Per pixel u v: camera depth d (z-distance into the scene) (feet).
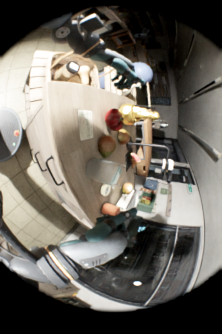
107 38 2.836
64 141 0.632
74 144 0.729
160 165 9.895
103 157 1.136
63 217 3.552
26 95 1.149
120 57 0.337
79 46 0.183
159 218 4.293
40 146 1.067
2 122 0.738
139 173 4.959
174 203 4.962
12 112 0.939
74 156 0.749
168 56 7.934
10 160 1.436
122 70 0.422
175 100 14.788
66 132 0.633
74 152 0.742
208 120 4.017
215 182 2.972
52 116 0.489
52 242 2.538
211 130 3.783
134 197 1.880
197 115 6.082
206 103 3.663
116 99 1.217
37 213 2.272
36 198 2.356
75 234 3.711
